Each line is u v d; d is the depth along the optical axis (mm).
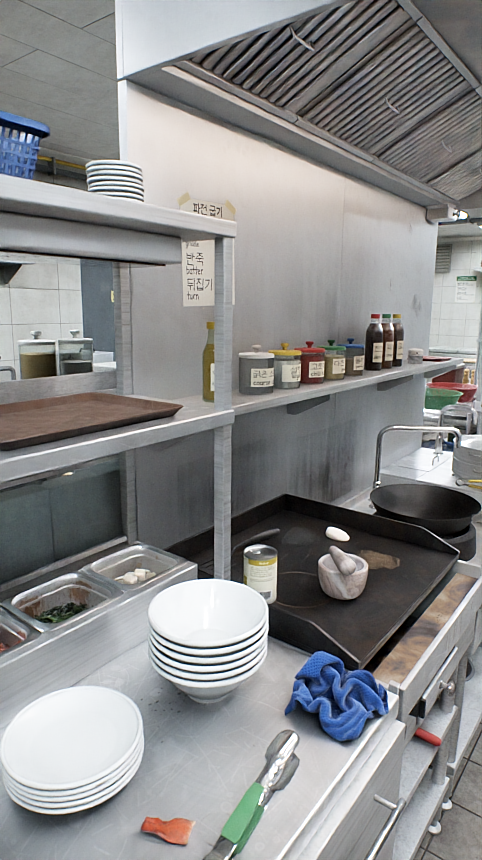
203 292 1383
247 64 1183
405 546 1526
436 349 8215
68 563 1150
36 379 1086
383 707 880
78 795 677
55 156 4000
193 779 759
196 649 826
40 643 890
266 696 927
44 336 4143
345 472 2175
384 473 2388
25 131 710
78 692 845
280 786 747
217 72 1165
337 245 1888
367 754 841
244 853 654
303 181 1673
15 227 733
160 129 1205
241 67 1193
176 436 934
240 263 1486
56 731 785
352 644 1075
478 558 1774
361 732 828
